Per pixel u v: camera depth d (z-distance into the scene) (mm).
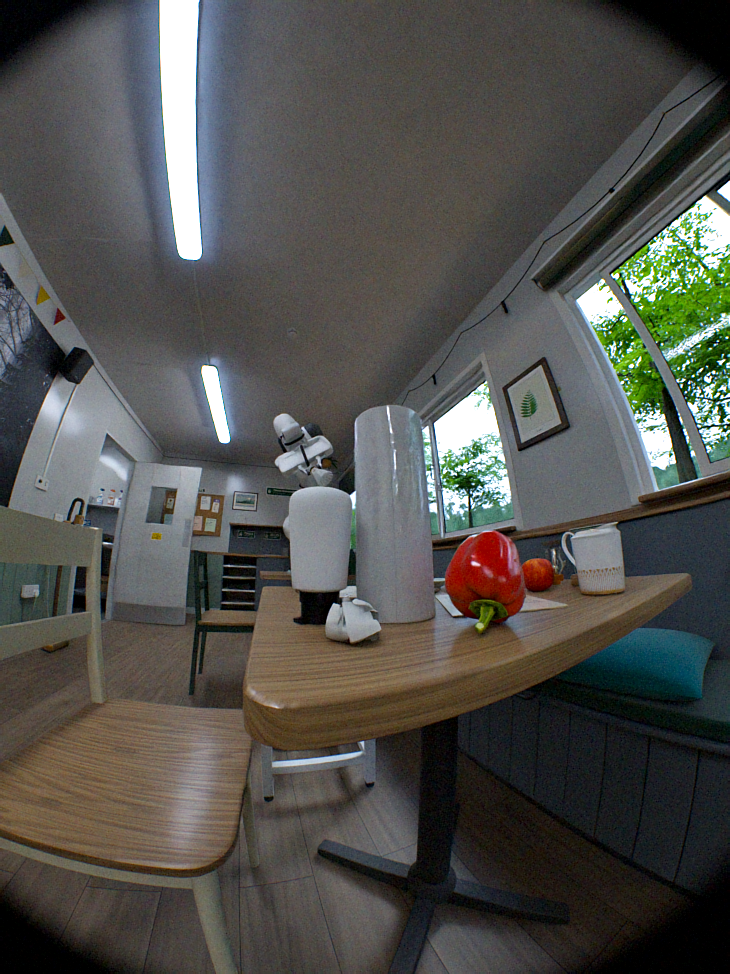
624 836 247
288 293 1565
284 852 407
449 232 1164
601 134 551
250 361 2174
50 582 1493
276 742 101
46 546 368
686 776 214
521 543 1178
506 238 1147
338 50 441
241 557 3892
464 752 799
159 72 407
